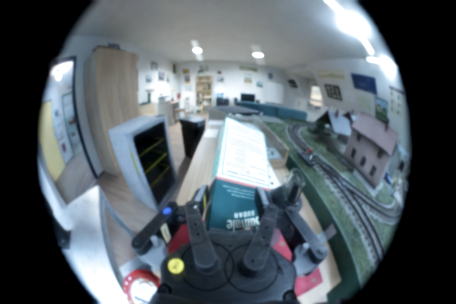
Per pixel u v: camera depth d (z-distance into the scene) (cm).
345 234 11.7
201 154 53.1
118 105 120.6
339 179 27.3
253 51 285.2
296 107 491.5
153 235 5.5
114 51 76.6
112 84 97.2
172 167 123.5
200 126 165.8
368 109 100.9
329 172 32.3
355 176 28.7
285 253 17.0
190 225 6.6
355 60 74.8
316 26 75.1
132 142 64.9
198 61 431.4
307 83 378.7
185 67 440.7
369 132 23.8
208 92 496.6
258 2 75.1
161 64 298.6
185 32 168.3
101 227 13.7
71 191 55.5
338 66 137.2
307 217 24.2
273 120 101.9
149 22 95.5
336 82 178.5
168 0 61.3
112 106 107.8
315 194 26.5
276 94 471.1
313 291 6.4
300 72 324.3
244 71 453.7
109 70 82.2
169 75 370.8
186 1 73.5
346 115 63.6
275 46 213.5
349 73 114.6
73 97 44.2
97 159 112.9
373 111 84.8
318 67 212.5
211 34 190.6
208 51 311.9
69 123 155.8
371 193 16.6
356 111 150.9
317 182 29.7
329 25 53.8
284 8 71.3
